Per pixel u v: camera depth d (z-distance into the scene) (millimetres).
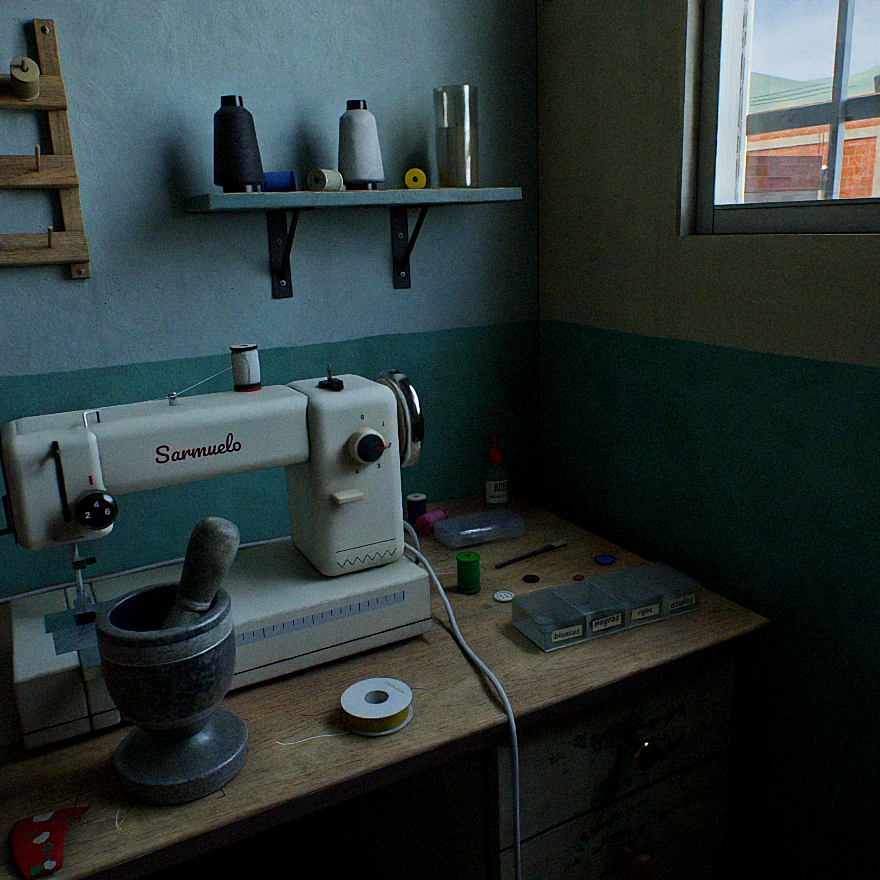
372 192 998
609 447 1212
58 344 996
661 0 990
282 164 1077
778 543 960
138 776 632
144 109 987
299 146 1083
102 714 717
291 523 903
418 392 1248
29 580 1035
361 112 1030
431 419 1268
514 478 1366
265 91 1048
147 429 731
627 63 1057
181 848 602
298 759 682
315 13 1058
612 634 864
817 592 922
